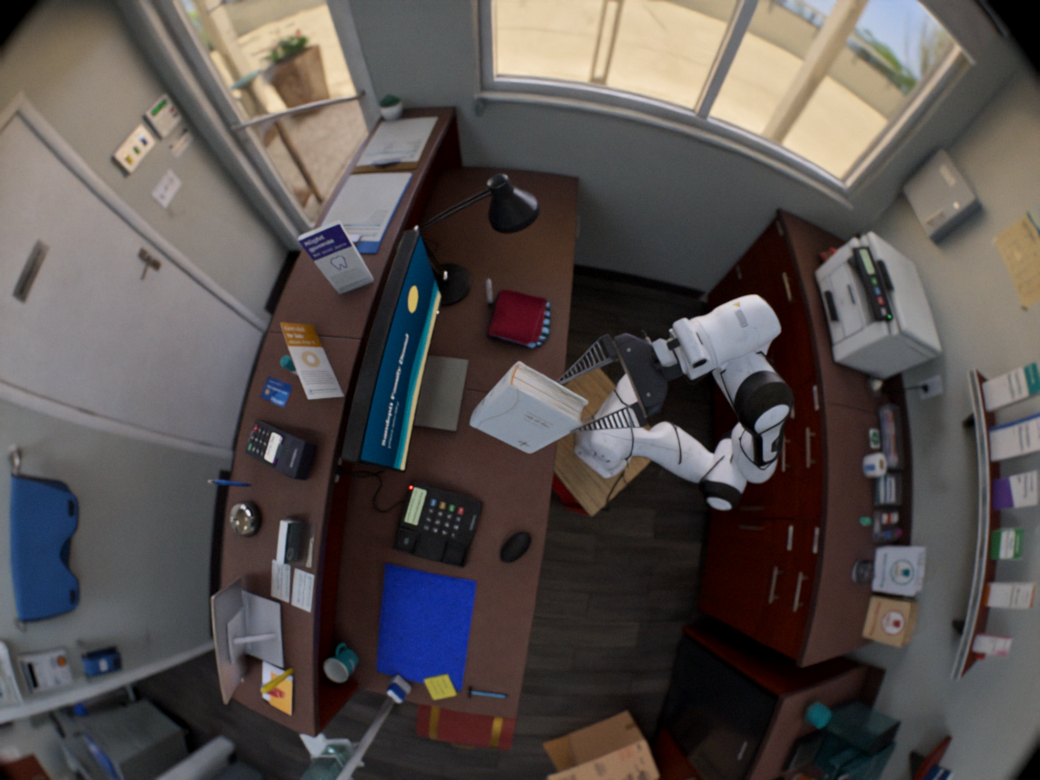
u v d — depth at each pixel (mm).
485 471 983
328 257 642
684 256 1633
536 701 1430
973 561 356
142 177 699
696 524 1656
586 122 1007
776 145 877
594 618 1546
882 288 671
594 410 1231
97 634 566
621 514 1673
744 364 475
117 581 777
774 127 2283
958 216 393
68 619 435
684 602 1555
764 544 1107
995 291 320
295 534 622
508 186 699
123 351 879
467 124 1077
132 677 667
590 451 1125
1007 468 292
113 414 854
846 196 890
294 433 691
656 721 1374
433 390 1024
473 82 886
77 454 649
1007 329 292
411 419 863
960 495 484
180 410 1282
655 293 1974
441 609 884
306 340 708
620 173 1219
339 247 629
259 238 1625
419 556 875
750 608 1071
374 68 804
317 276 787
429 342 934
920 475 692
